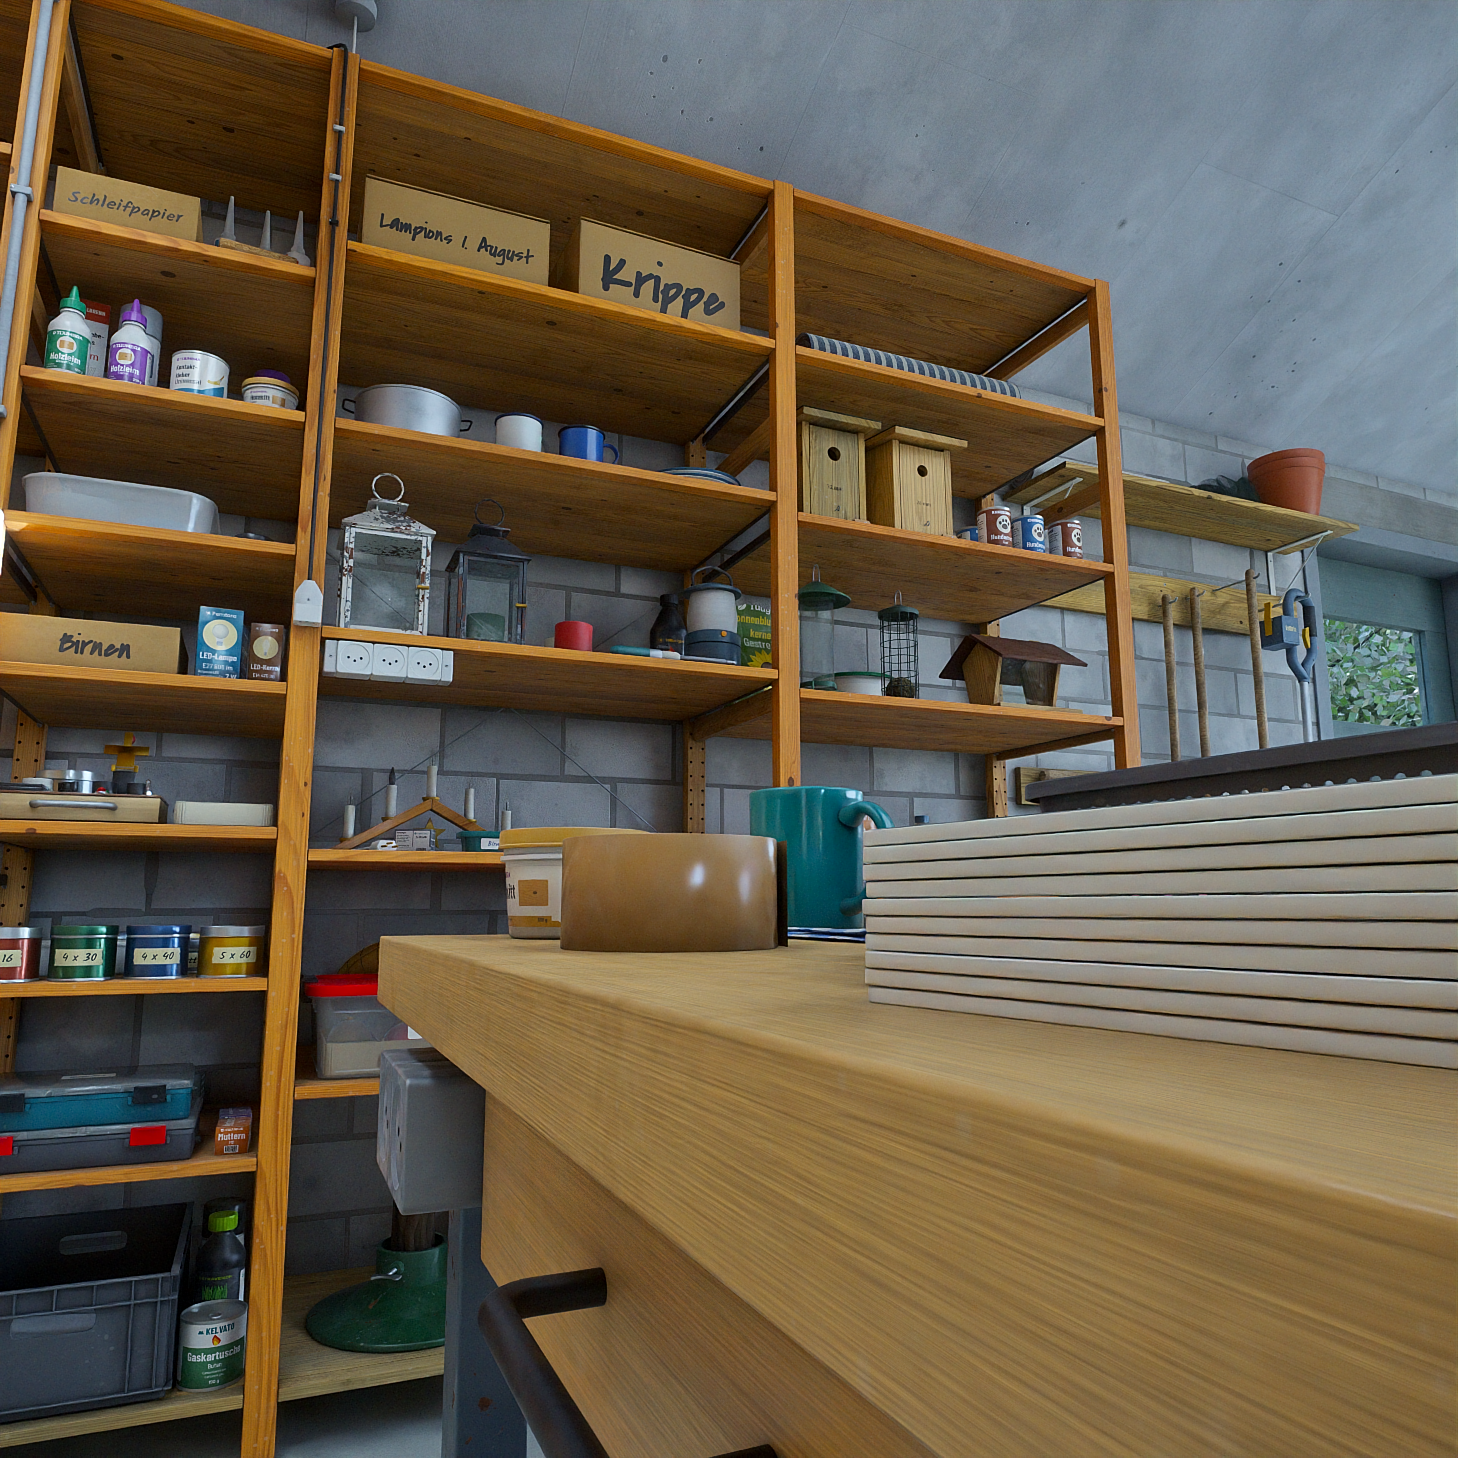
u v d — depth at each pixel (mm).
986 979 181
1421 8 2316
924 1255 116
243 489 1972
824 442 2203
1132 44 2276
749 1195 156
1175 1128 90
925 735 2454
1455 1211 66
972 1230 108
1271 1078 115
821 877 688
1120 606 2371
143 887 1960
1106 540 2409
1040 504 2975
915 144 2382
